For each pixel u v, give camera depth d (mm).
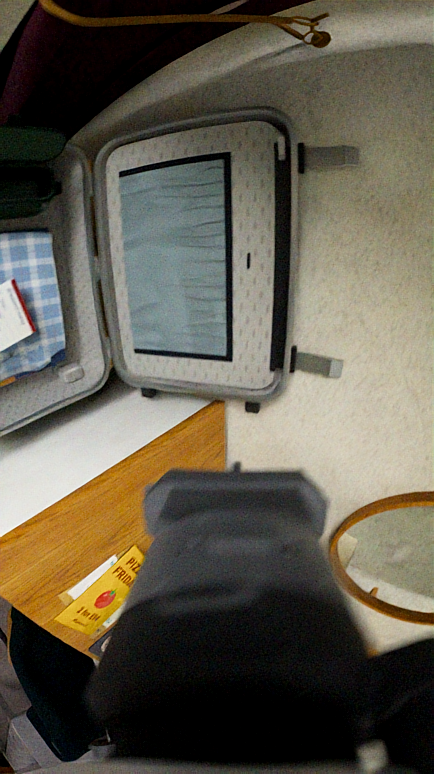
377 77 214
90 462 439
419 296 324
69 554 350
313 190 354
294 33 215
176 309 478
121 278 483
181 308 474
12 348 440
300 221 388
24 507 337
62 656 620
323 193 347
